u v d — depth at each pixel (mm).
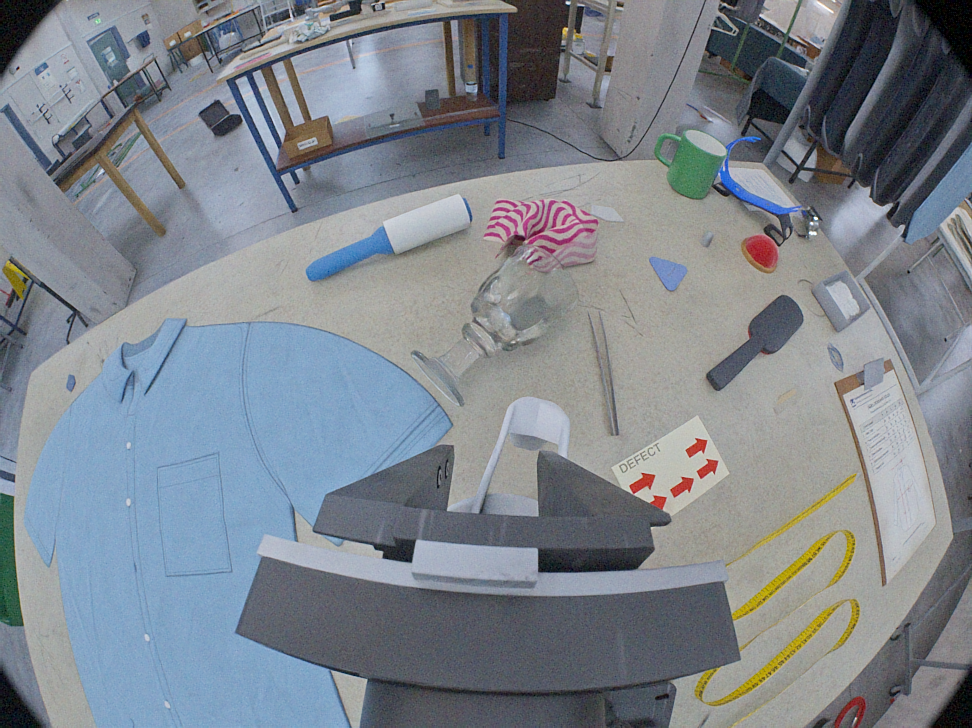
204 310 420
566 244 414
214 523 303
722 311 405
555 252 389
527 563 59
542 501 142
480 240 449
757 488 315
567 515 94
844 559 264
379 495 77
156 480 318
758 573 277
